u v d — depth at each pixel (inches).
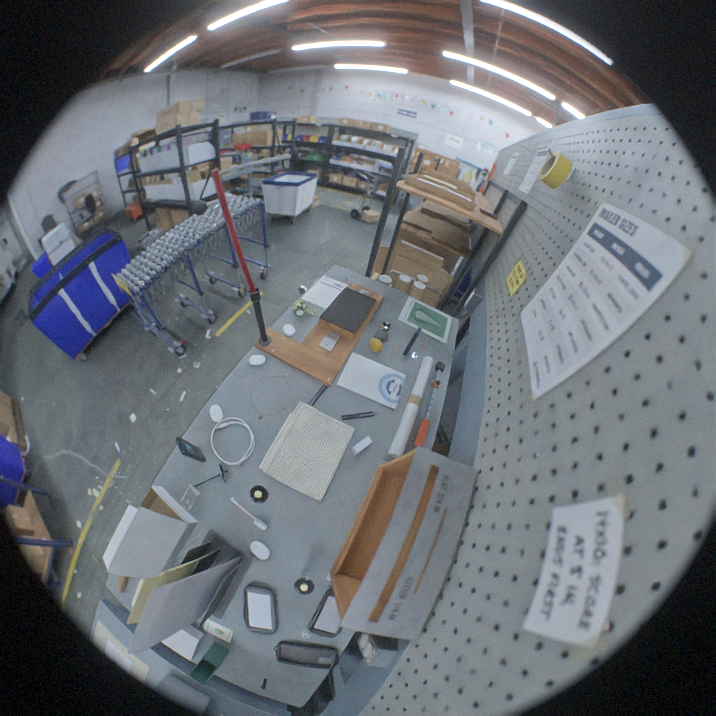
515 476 11.10
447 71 97.68
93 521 23.55
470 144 182.41
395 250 69.51
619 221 6.42
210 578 10.11
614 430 5.56
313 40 65.54
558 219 14.83
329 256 110.31
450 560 10.67
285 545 17.91
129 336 61.32
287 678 6.66
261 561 16.19
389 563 10.35
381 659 6.46
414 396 29.76
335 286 41.91
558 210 14.89
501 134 152.52
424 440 26.97
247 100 178.40
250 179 128.81
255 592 13.36
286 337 32.24
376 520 20.93
